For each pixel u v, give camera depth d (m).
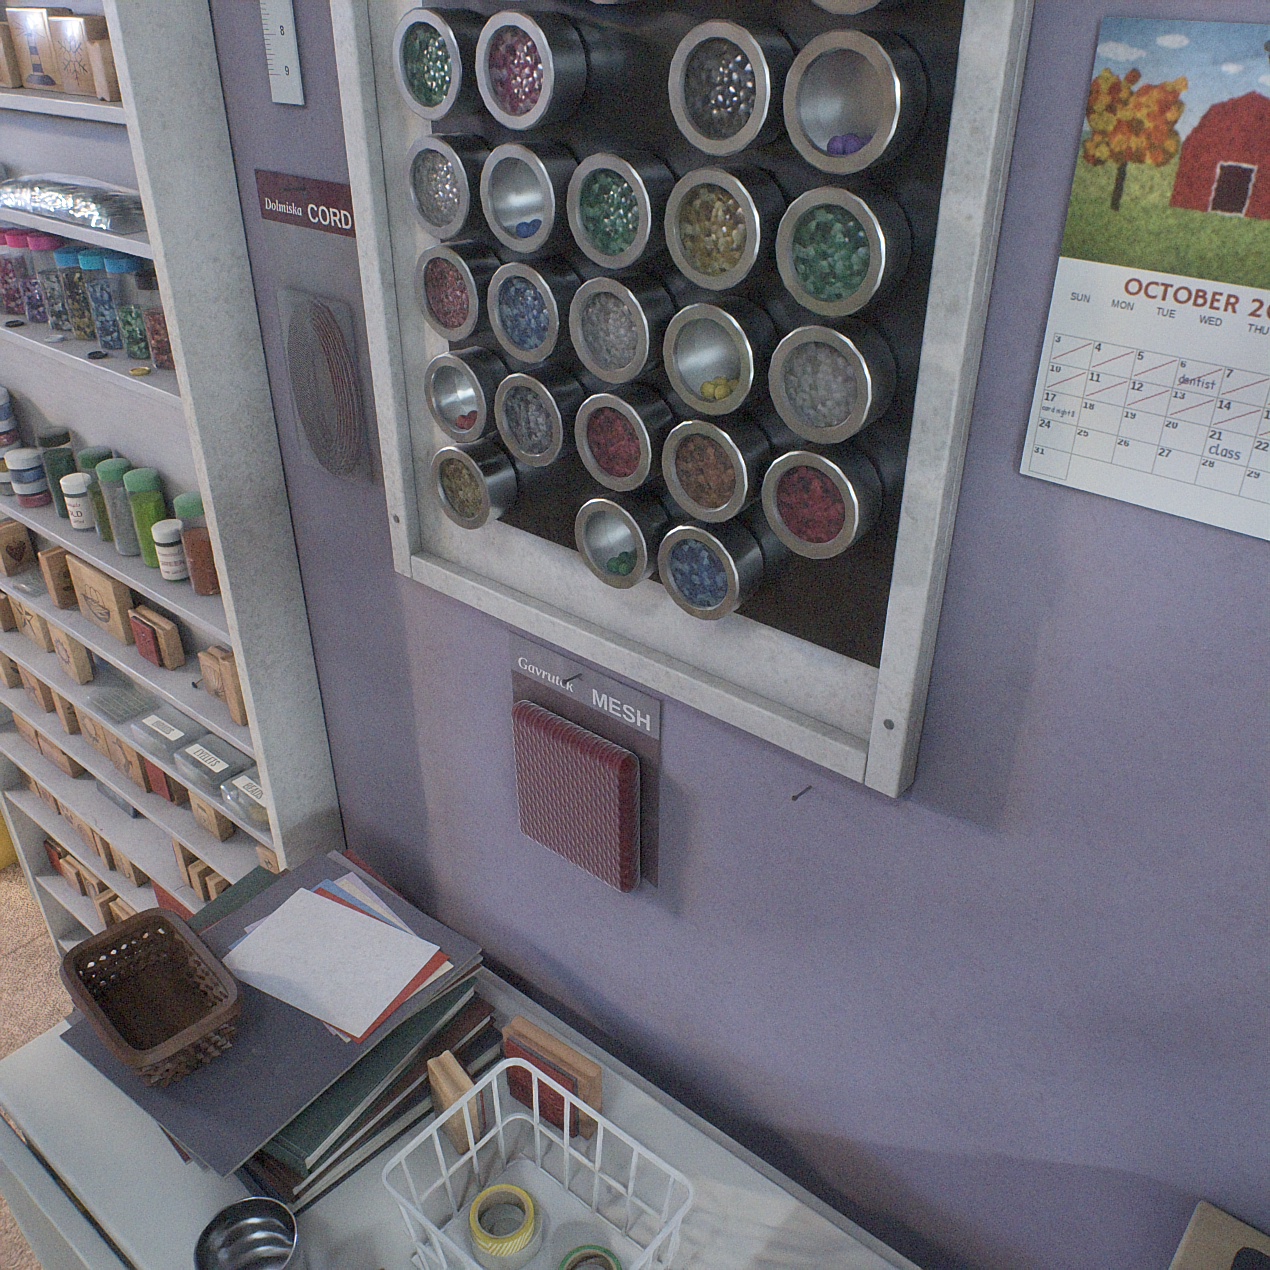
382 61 0.722
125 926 0.901
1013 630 0.605
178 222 0.860
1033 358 0.539
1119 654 0.571
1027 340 0.538
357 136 0.744
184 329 0.893
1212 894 0.590
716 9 0.558
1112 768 0.599
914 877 0.721
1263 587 0.512
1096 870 0.630
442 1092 0.841
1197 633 0.541
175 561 1.133
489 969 1.139
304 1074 0.839
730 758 0.787
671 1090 1.009
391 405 0.835
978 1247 0.824
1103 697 0.586
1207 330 0.482
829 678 0.687
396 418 0.841
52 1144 0.865
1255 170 0.447
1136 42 0.456
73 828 1.739
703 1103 0.984
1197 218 0.468
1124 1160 0.701
